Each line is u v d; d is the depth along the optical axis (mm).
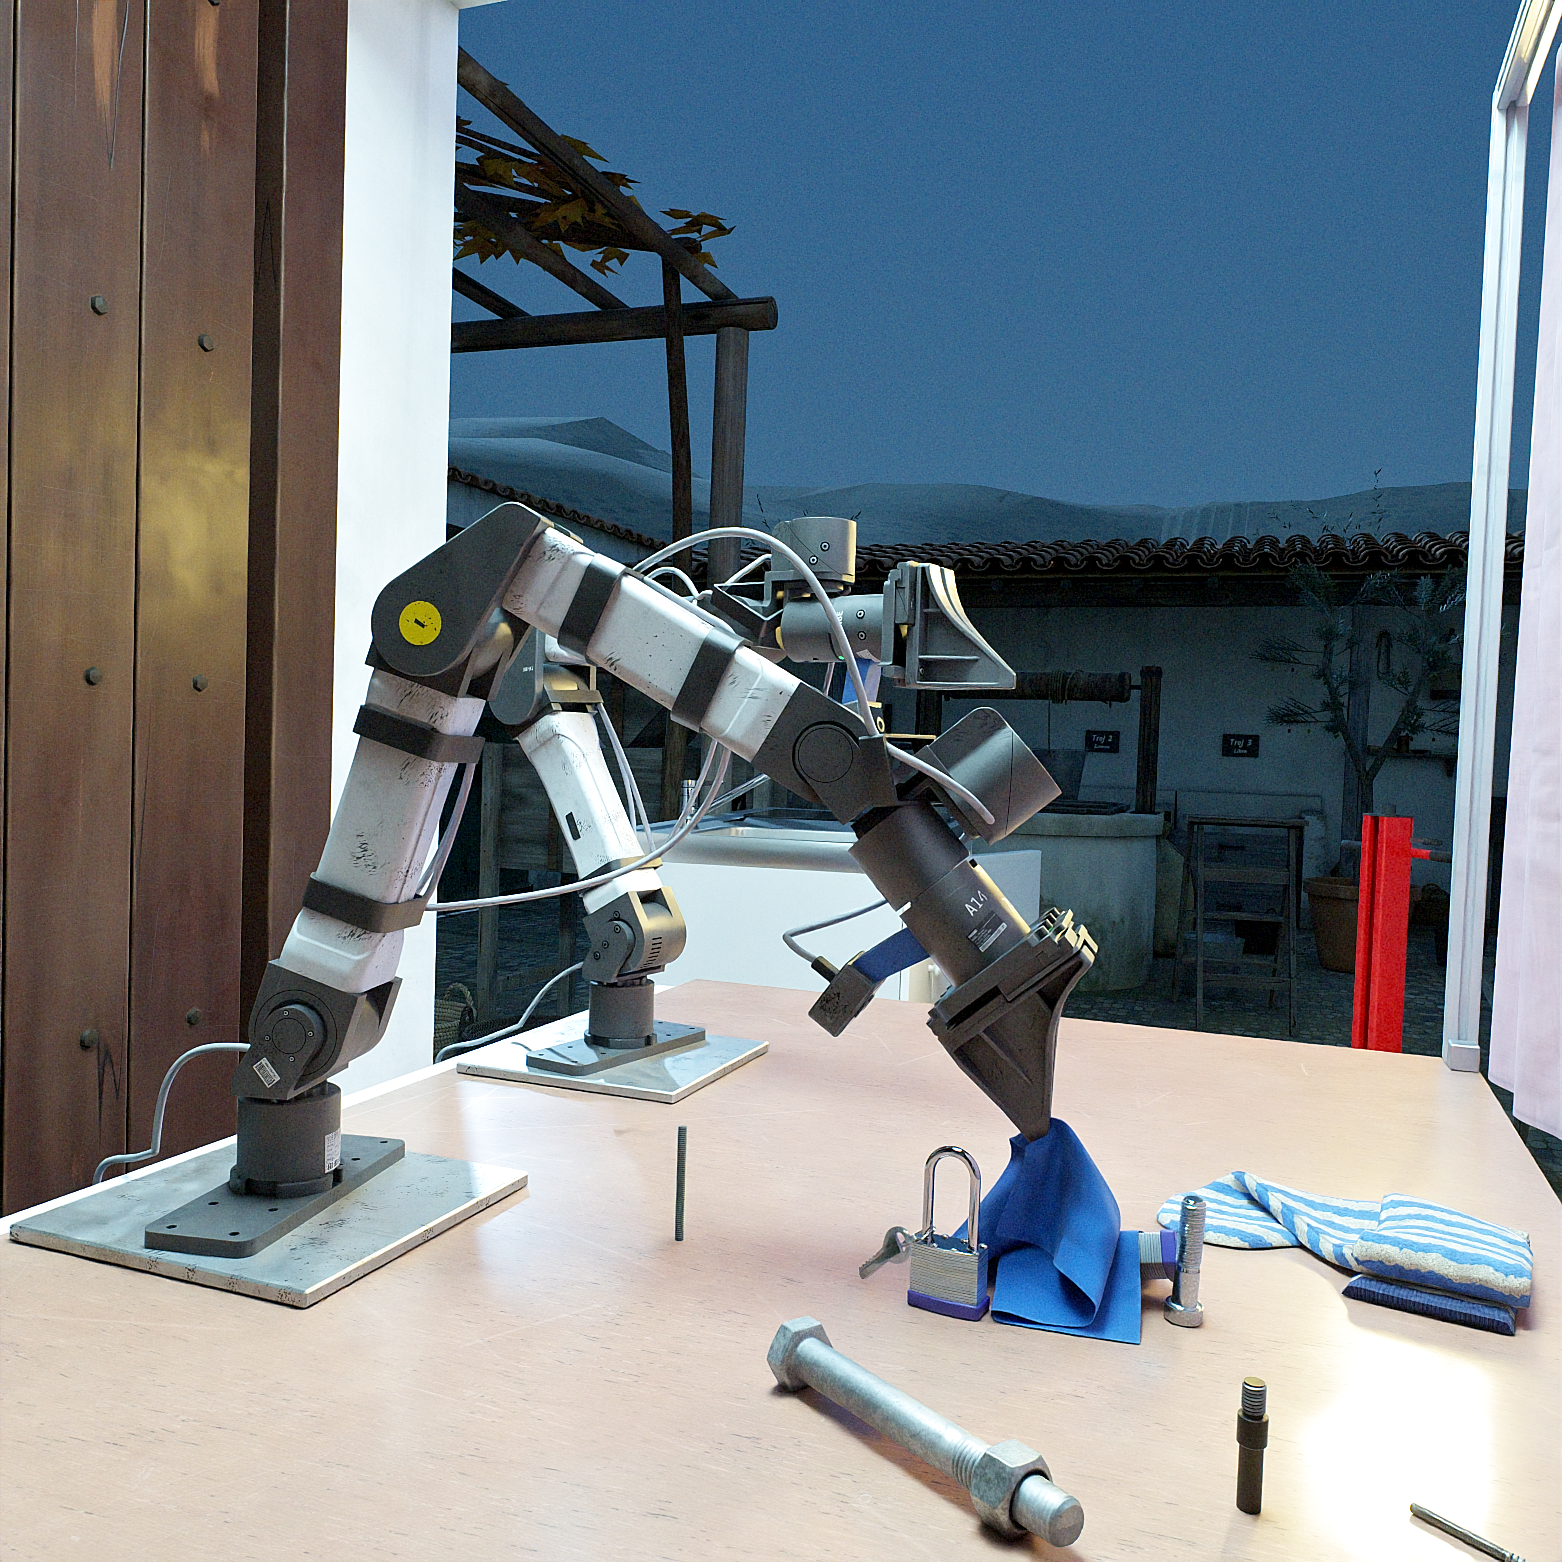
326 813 1823
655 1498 539
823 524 1109
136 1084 1505
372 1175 883
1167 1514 540
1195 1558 511
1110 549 8995
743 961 2488
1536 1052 1146
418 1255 781
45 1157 1407
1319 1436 607
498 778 4485
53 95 1359
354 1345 664
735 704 768
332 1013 802
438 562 771
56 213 1368
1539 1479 577
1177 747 10040
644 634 779
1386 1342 708
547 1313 709
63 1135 1425
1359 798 8241
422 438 2134
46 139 1355
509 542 765
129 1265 747
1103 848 6090
